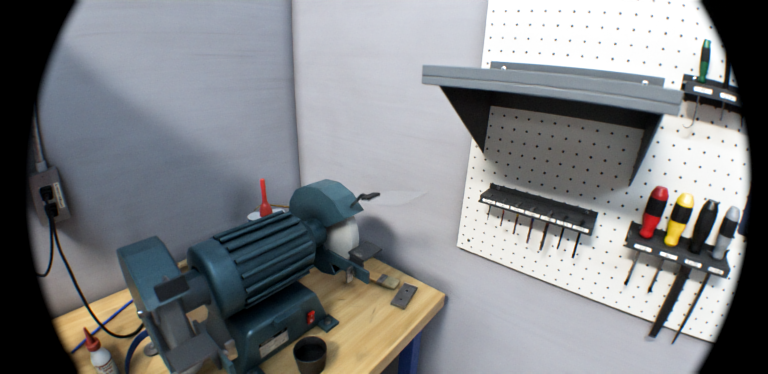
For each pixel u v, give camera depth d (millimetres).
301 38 988
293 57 1037
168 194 835
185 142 838
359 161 971
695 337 513
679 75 439
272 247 601
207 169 908
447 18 679
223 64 864
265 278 592
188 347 444
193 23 768
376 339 701
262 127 1017
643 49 463
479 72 396
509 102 627
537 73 354
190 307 520
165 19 712
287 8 968
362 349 673
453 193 791
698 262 441
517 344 787
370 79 859
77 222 665
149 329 491
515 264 715
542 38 558
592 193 575
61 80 568
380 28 794
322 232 740
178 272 453
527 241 634
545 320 721
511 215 691
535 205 624
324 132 1038
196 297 524
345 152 1000
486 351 857
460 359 927
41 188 545
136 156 746
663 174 491
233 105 921
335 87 951
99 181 689
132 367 567
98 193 693
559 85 342
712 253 440
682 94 270
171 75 763
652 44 452
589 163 565
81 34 574
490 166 692
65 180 625
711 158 436
